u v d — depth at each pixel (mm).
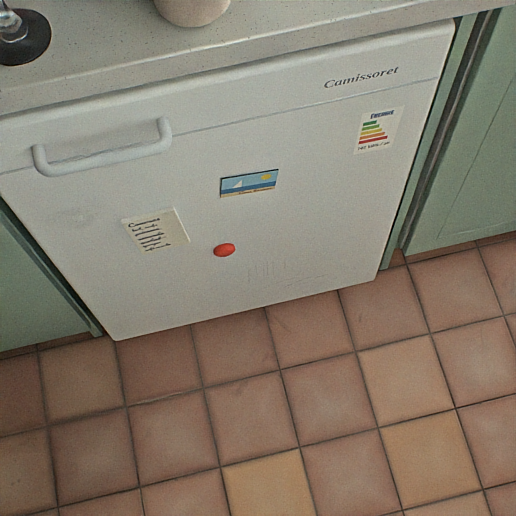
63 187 916
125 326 1434
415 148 1043
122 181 936
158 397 1515
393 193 1163
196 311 1451
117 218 1023
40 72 730
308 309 1575
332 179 1069
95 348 1557
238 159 954
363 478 1445
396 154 1045
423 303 1573
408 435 1472
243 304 1479
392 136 993
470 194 1286
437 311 1565
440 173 1179
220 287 1362
